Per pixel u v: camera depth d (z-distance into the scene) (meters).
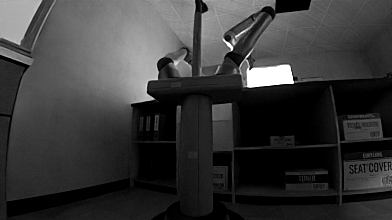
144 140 1.498
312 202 0.875
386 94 0.849
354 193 0.750
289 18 2.007
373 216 0.551
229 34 0.837
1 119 0.234
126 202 0.978
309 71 2.835
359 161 0.804
